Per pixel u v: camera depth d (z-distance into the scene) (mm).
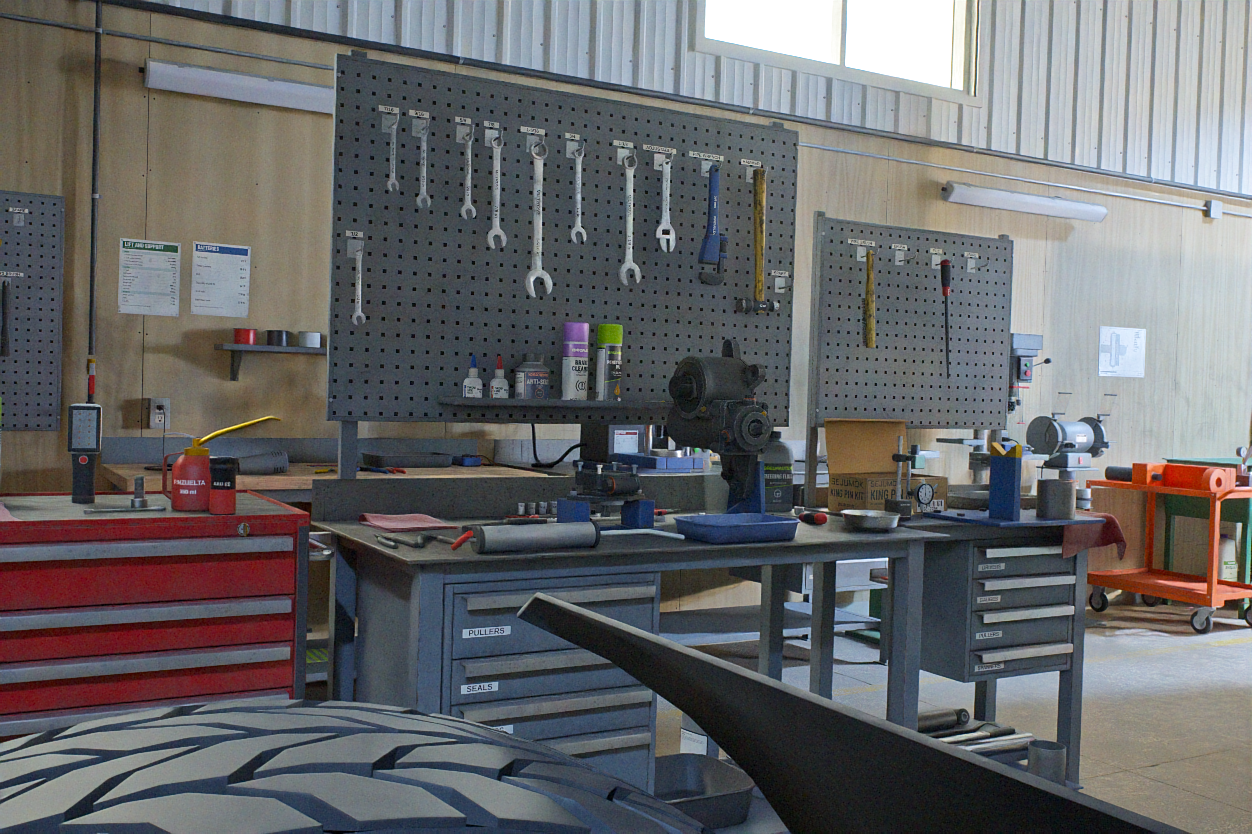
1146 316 7428
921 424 3764
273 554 2280
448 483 3030
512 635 2450
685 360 3086
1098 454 6769
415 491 2987
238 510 2387
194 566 2209
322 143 4858
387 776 599
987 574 3429
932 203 6514
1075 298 7103
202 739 631
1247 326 7939
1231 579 7331
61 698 2106
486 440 5259
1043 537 3539
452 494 3036
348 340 2853
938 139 6546
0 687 2057
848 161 6214
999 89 6762
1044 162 6850
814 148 6102
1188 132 7599
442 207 2958
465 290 2996
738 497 3088
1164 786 3914
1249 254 7924
